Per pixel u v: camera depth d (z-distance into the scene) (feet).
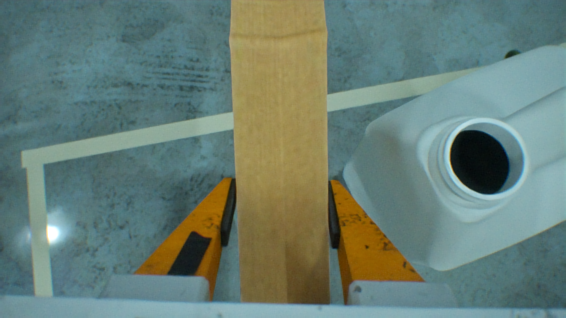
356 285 0.332
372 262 0.368
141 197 1.346
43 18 1.501
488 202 0.557
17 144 1.408
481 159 1.292
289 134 0.516
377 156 0.780
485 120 0.574
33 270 1.317
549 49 0.795
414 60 1.390
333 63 1.403
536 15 1.399
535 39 1.382
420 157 0.621
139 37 1.463
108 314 0.262
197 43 1.446
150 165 1.366
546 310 0.270
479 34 1.396
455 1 1.425
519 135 0.567
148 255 1.307
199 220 0.426
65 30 1.486
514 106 0.715
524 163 0.559
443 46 1.394
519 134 0.618
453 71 1.375
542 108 0.589
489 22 1.403
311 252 0.460
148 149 1.378
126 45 1.460
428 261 0.750
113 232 1.328
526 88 0.732
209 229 0.411
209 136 1.375
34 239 1.337
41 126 1.416
